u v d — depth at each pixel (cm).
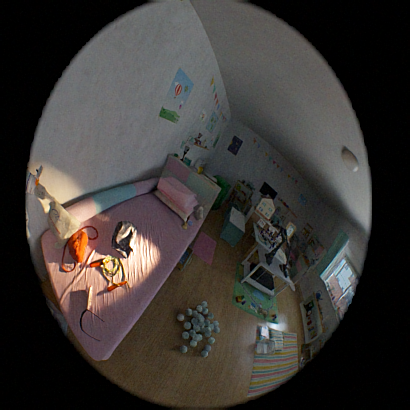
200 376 45.7
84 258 48.0
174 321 92.2
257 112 216.4
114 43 20.6
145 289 63.8
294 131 156.9
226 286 161.9
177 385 31.5
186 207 136.9
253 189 397.5
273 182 386.1
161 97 97.5
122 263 67.2
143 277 69.4
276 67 64.5
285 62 47.8
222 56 101.8
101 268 53.5
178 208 142.7
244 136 386.5
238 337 95.8
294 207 368.4
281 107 130.5
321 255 193.3
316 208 313.6
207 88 155.1
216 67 131.2
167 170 177.0
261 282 171.6
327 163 117.0
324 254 187.1
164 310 97.4
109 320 33.8
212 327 95.8
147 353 51.3
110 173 92.2
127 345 47.5
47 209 29.4
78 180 57.9
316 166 170.5
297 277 242.4
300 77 48.7
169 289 120.6
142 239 93.7
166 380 33.5
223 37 62.8
